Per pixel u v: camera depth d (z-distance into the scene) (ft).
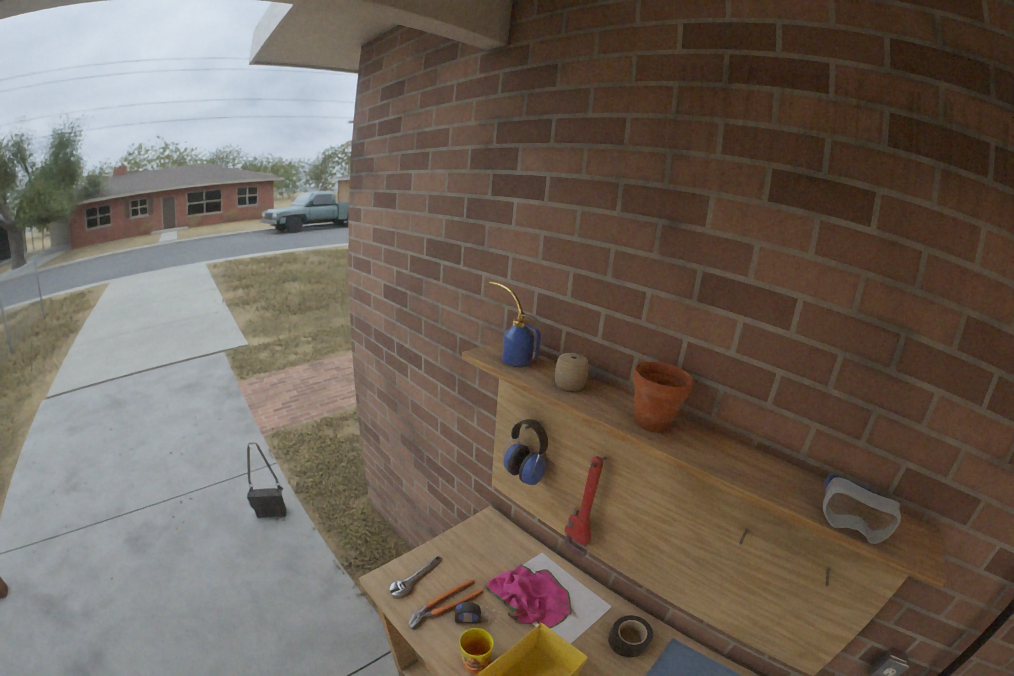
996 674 0.971
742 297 2.377
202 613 4.526
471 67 3.474
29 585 2.894
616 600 3.502
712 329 2.568
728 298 2.445
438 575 3.626
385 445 6.600
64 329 13.195
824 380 2.093
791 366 2.234
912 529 1.604
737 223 2.286
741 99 2.027
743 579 2.609
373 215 5.293
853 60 1.460
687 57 2.161
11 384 7.808
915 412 1.687
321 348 15.015
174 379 11.177
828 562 2.112
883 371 1.813
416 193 4.491
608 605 3.440
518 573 3.739
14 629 1.954
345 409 11.315
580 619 3.279
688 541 2.917
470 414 4.647
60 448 6.403
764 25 1.741
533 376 3.240
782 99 1.853
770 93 1.890
